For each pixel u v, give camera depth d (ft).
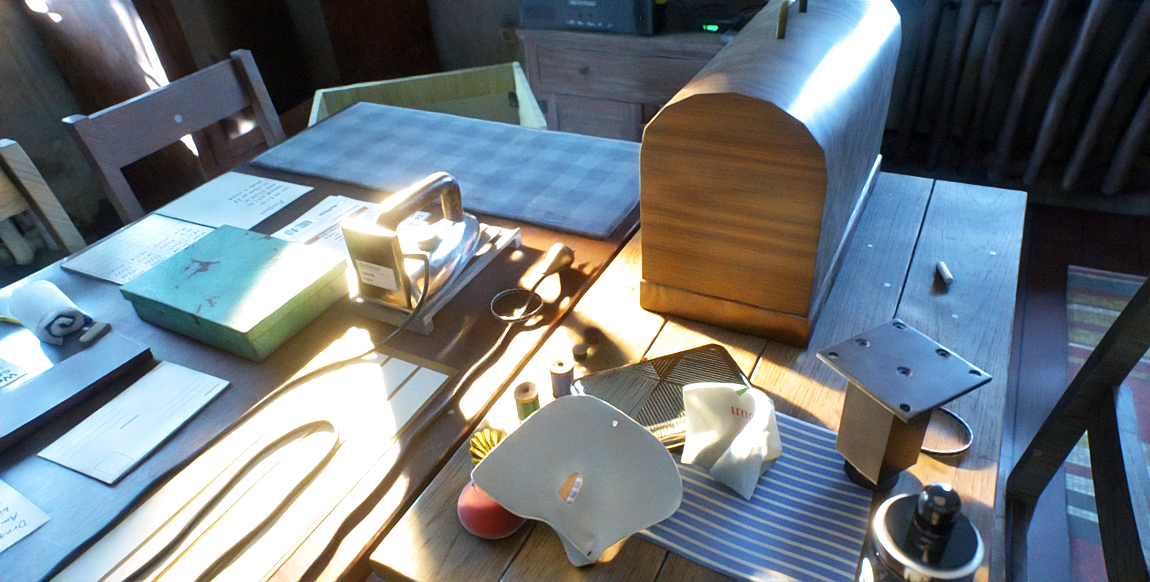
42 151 8.217
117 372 2.980
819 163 2.329
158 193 8.612
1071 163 7.182
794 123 2.296
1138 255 7.150
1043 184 7.904
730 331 2.877
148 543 2.332
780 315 2.720
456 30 10.450
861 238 3.324
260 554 2.261
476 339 3.019
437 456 2.523
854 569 2.024
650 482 2.226
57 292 3.248
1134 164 7.008
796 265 2.575
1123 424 2.746
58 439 2.740
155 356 3.107
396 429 2.635
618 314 3.022
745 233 2.602
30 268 8.374
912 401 1.832
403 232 3.766
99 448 2.683
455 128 4.767
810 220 2.454
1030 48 6.825
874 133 3.233
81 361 3.026
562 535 2.065
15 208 3.903
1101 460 2.752
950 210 3.450
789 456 2.355
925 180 3.692
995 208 3.432
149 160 8.298
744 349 2.786
